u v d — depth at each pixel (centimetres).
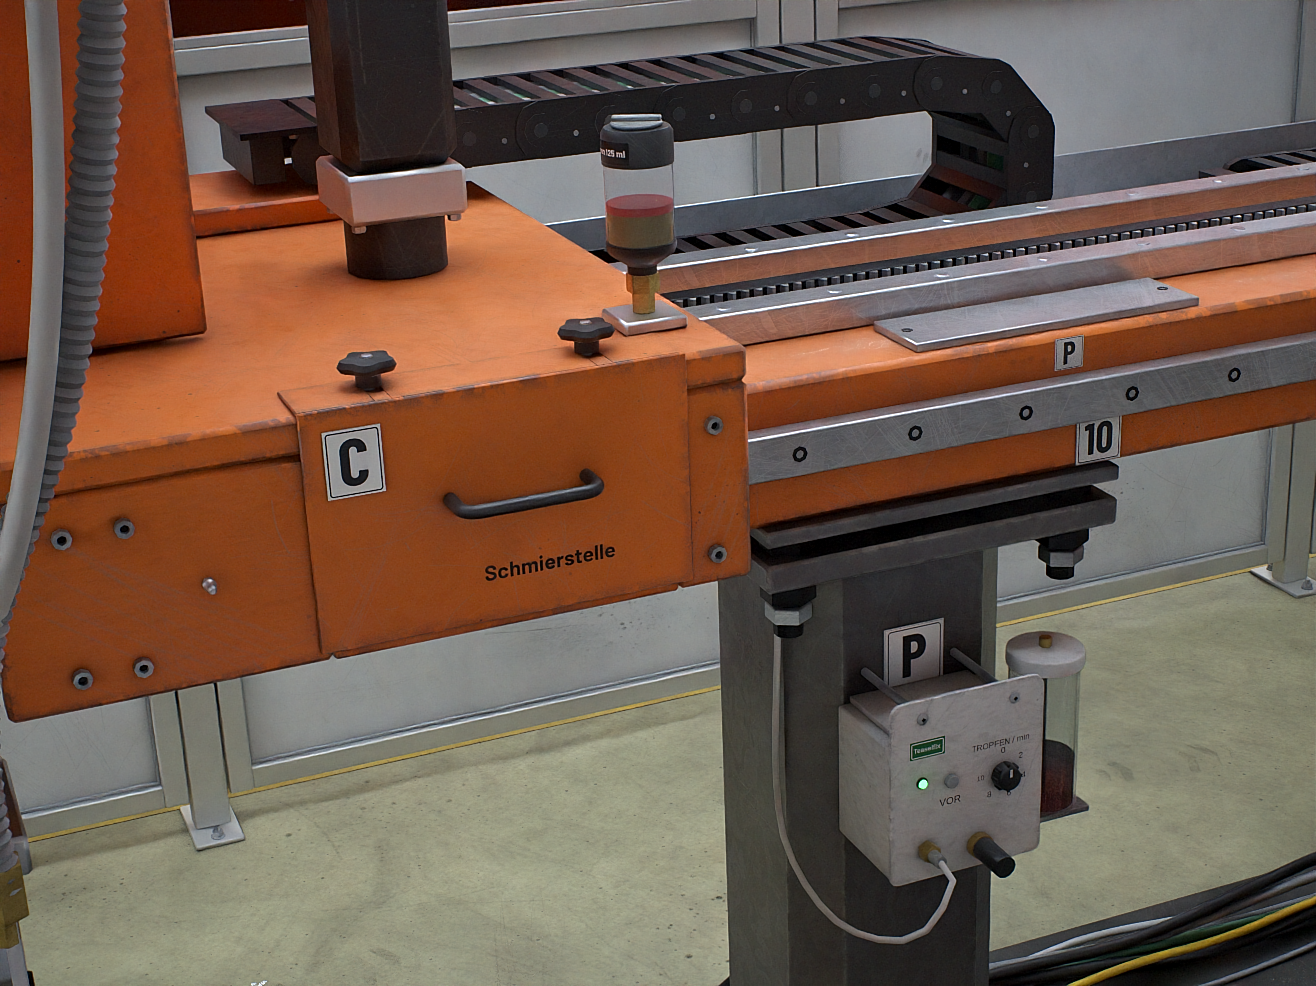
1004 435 175.6
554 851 339.7
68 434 109.7
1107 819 342.2
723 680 202.3
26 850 142.3
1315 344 185.3
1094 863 329.8
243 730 346.5
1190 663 394.4
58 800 339.9
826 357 173.6
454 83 208.0
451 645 358.3
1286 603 417.8
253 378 147.7
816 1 344.3
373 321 160.0
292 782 364.7
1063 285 187.8
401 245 170.2
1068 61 368.1
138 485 136.8
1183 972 297.9
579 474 148.2
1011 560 398.3
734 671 199.3
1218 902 299.4
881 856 183.6
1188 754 361.5
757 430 168.5
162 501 137.5
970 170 225.4
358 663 352.6
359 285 170.0
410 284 169.7
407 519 144.2
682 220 229.0
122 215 151.5
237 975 310.2
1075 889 323.0
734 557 155.8
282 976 309.5
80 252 105.8
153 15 147.9
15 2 144.1
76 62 146.9
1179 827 339.0
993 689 179.6
